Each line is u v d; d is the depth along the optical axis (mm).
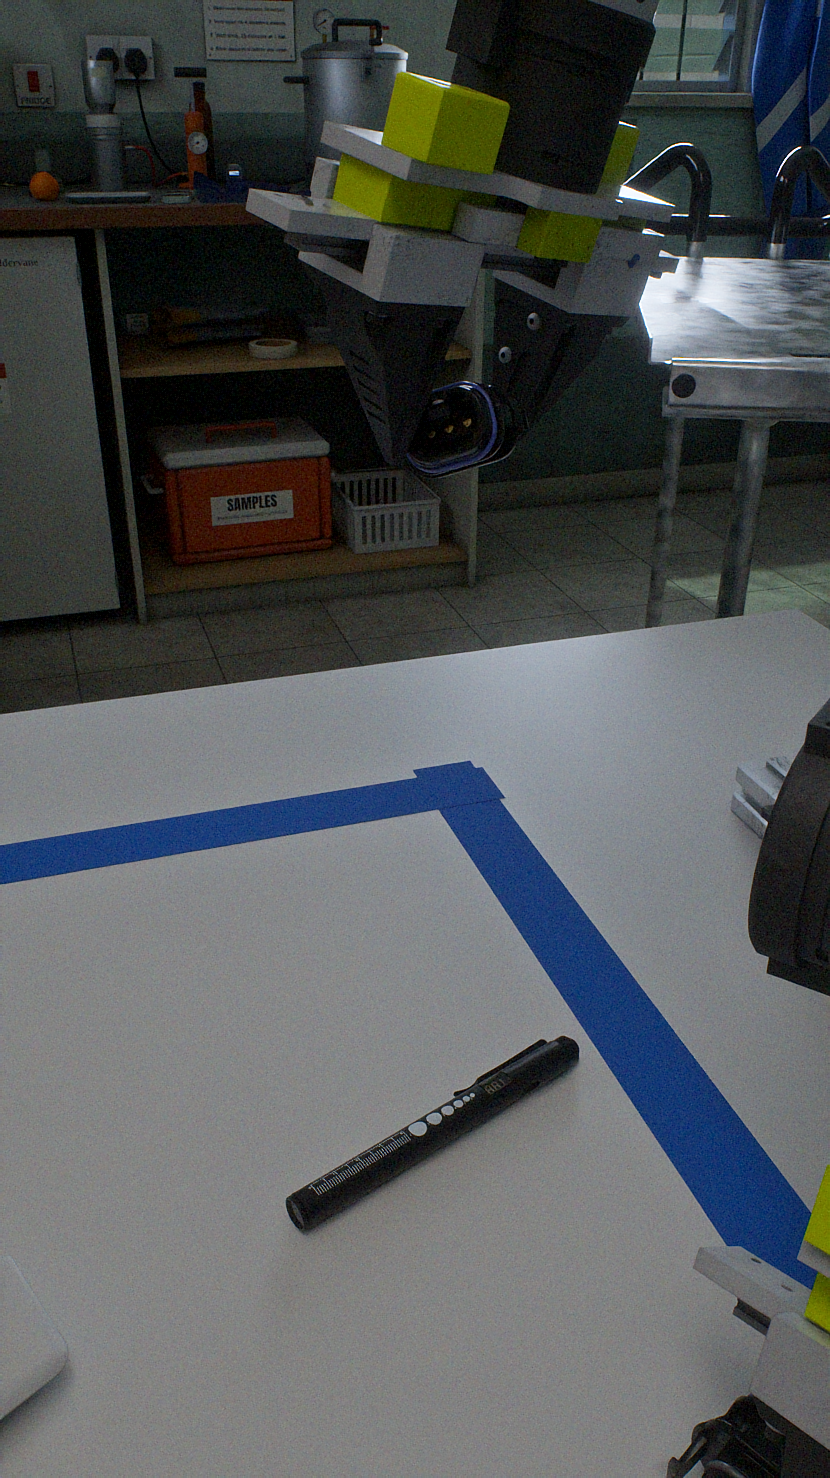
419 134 345
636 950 550
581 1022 508
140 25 2734
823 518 3551
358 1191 421
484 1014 512
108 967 536
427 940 555
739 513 1161
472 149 355
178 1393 363
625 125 438
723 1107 466
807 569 3178
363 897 584
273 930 561
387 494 3423
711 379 1044
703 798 668
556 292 437
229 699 768
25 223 2311
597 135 382
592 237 404
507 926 565
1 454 2530
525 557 3236
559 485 3611
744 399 1049
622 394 3542
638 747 718
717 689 788
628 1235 415
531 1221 419
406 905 579
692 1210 424
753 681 799
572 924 567
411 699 771
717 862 613
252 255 3040
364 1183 422
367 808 654
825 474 3894
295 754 707
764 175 3287
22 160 2771
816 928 282
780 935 287
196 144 2678
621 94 381
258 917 569
